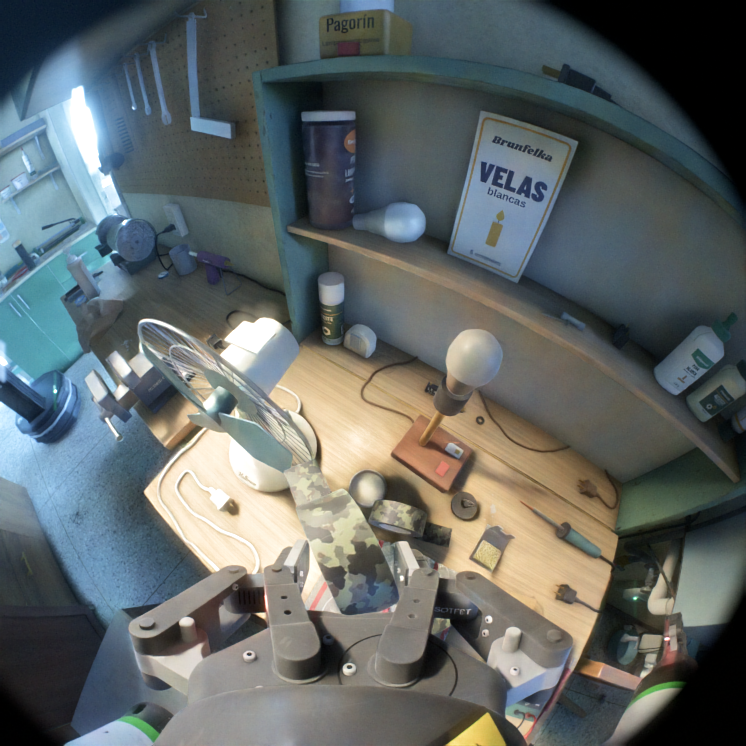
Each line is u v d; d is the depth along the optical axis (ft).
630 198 0.557
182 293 2.530
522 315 0.929
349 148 0.942
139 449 4.642
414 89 0.731
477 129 0.672
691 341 0.574
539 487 1.452
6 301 3.566
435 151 0.913
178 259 2.550
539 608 1.073
